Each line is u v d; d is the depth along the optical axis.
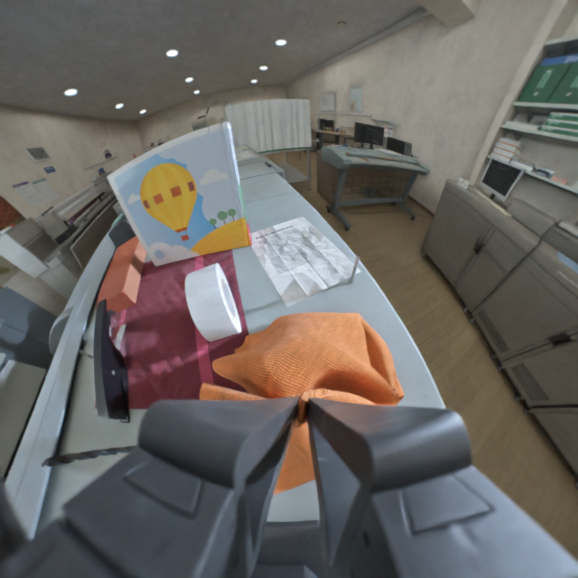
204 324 0.163
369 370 0.122
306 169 3.656
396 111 1.805
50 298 1.206
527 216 0.532
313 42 1.404
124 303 0.240
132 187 0.179
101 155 2.280
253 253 0.310
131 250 0.298
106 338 0.156
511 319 0.673
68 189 1.518
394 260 1.720
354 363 0.121
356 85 2.103
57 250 0.897
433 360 1.039
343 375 0.122
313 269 0.278
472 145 1.038
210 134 0.161
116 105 1.788
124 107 2.078
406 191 2.090
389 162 1.519
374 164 1.439
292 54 1.868
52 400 0.102
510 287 0.670
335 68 2.167
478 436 0.532
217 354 0.203
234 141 1.859
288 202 0.420
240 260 0.301
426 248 1.614
